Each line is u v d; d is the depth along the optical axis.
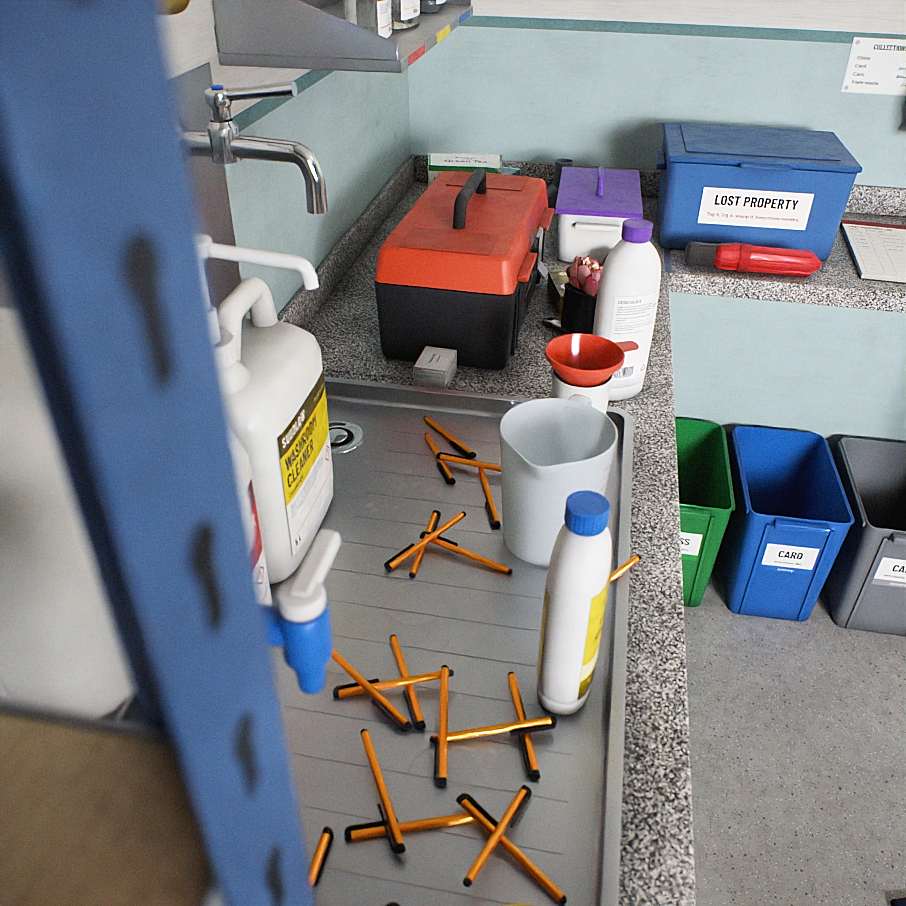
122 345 0.109
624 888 0.622
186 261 0.123
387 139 1.773
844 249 1.673
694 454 2.252
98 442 0.107
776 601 2.033
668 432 1.125
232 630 0.157
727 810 1.649
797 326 2.038
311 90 1.306
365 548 0.923
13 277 0.136
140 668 0.190
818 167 1.516
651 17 1.725
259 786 0.182
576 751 0.713
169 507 0.127
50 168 0.091
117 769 0.194
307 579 0.406
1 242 0.132
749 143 1.617
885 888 1.520
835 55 1.699
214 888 0.170
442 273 1.184
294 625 0.399
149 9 0.106
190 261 0.125
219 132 0.882
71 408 0.149
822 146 1.607
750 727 1.809
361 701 0.754
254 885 0.186
